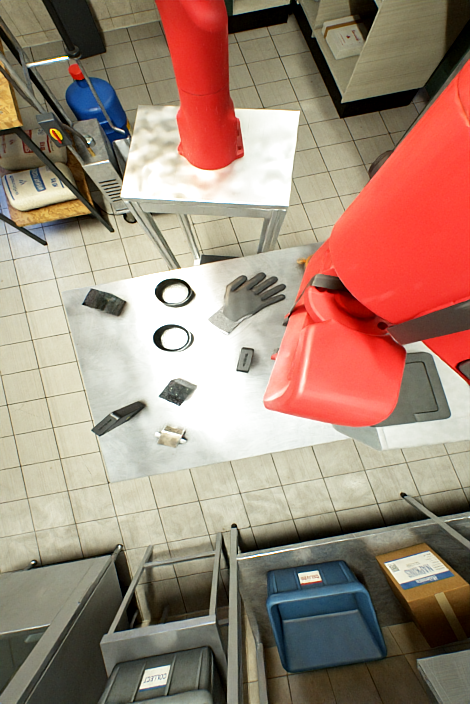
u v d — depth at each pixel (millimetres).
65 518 1326
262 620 1030
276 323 505
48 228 1524
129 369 503
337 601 1025
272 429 481
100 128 1082
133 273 1475
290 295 511
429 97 1551
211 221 1499
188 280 521
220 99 399
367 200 56
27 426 1389
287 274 516
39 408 1399
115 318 516
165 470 478
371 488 1301
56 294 1473
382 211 50
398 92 1452
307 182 1509
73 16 1464
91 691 861
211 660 796
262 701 848
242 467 1330
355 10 1421
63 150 1286
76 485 1344
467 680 571
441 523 1043
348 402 88
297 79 1594
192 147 486
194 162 517
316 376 88
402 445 333
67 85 1639
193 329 509
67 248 1505
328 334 94
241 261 523
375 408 89
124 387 499
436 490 1289
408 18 1115
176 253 1481
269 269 519
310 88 1583
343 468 1315
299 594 908
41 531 1322
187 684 732
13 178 1217
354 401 88
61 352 1432
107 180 1151
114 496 1332
